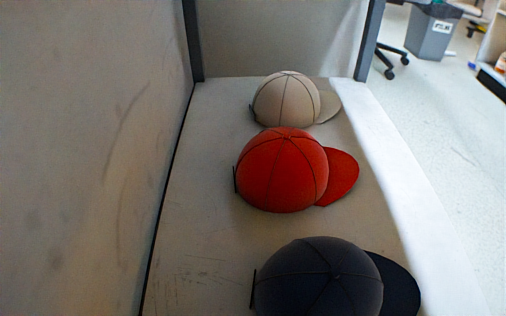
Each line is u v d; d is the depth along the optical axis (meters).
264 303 0.296
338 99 0.709
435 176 0.722
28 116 0.179
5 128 0.153
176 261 0.391
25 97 0.174
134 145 0.418
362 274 0.273
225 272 0.380
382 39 1.700
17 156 0.166
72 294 0.218
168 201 0.479
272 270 0.309
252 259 0.397
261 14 0.768
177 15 0.666
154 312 0.328
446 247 0.389
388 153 0.573
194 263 0.390
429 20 1.254
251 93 0.763
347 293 0.256
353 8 0.748
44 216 0.196
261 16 0.773
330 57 0.881
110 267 0.308
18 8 0.149
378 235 0.420
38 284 0.173
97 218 0.291
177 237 0.424
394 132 0.632
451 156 0.789
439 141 0.849
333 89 0.787
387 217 0.446
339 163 0.534
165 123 0.594
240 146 0.592
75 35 0.239
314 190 0.446
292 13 0.766
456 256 0.373
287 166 0.419
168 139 0.617
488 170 0.734
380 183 0.507
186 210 0.465
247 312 0.334
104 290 0.283
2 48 0.141
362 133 0.627
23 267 0.159
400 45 1.633
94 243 0.278
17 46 0.157
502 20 1.038
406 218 0.442
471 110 1.025
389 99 1.055
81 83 0.260
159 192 0.539
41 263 0.182
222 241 0.420
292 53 0.871
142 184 0.448
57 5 0.199
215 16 0.767
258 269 0.384
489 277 0.466
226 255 0.401
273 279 0.297
